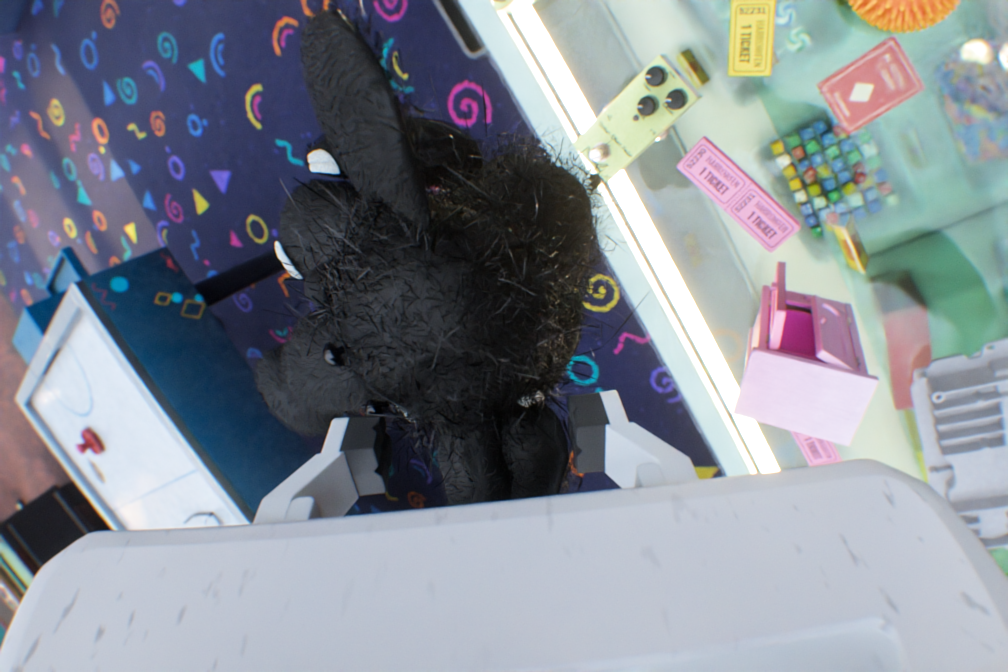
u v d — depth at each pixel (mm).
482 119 1440
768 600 92
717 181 416
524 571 102
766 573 96
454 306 142
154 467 1492
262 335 2259
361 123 127
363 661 89
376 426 157
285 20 1538
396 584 101
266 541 111
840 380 331
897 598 89
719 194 419
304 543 110
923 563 93
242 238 2041
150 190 2151
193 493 1450
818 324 369
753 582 95
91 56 1951
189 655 90
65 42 1981
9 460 5299
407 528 112
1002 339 381
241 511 1317
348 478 151
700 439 1614
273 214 1915
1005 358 382
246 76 1689
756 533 104
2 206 2823
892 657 82
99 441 1587
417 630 93
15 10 1973
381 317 146
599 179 249
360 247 159
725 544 103
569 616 93
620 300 1515
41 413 1762
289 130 1717
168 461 1428
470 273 147
